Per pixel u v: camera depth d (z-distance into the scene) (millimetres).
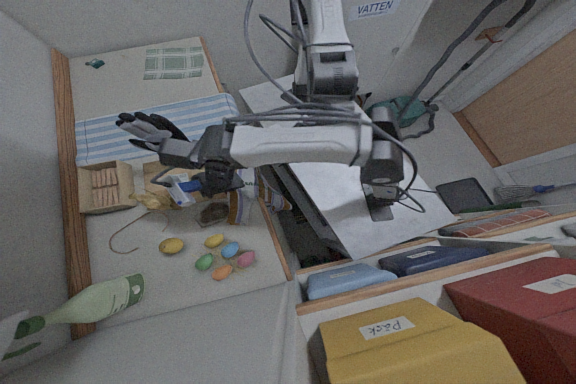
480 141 1582
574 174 1119
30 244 430
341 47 283
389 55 938
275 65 967
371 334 300
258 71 979
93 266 517
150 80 687
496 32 1073
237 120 252
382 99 1493
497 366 227
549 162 1200
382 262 678
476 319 335
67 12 602
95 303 378
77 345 400
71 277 468
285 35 830
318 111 227
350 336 308
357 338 299
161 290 499
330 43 279
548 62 1100
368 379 225
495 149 1518
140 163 599
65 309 339
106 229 543
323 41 282
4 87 498
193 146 303
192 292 497
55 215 497
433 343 249
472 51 1197
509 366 227
